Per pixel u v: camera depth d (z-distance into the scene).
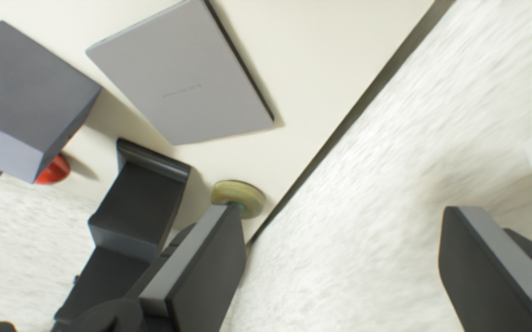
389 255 0.180
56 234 0.567
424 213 0.164
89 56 0.280
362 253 0.211
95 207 0.615
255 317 0.419
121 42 0.260
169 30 0.240
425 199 0.167
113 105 0.352
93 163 0.477
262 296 0.424
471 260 0.058
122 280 0.416
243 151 0.369
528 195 0.112
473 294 0.058
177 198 0.408
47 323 0.494
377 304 0.174
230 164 0.397
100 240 0.396
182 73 0.273
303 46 0.243
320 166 0.384
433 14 0.236
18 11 0.274
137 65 0.277
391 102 0.253
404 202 0.185
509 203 0.118
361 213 0.234
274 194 0.434
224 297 0.073
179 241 0.074
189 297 0.056
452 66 0.187
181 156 0.407
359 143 0.288
